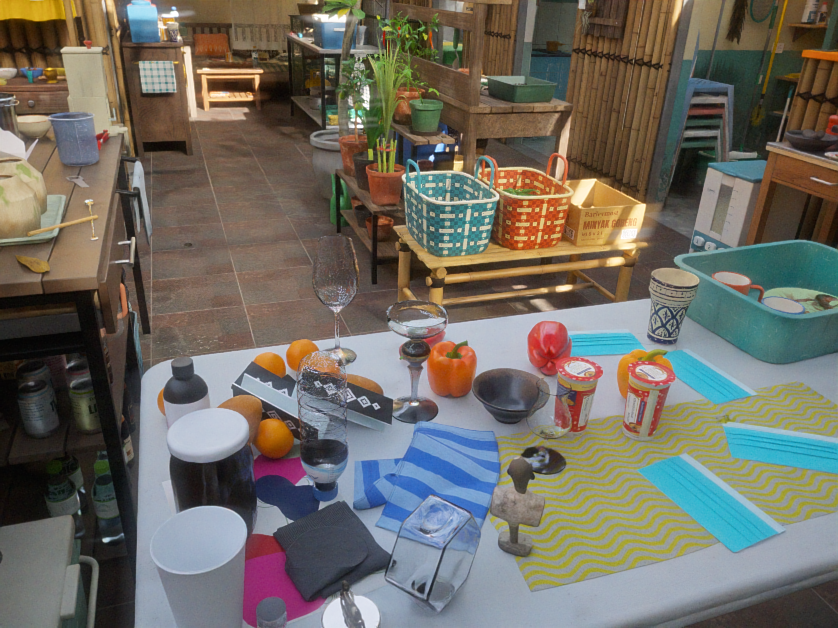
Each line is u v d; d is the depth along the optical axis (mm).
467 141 3208
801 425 1112
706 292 1386
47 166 1947
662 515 910
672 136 4430
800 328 1244
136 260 2699
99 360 1369
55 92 3557
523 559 831
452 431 1046
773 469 1006
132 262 1563
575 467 994
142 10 5052
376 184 3234
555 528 881
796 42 5185
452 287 3394
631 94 4534
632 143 4588
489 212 2604
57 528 1363
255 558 818
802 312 1295
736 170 3181
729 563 839
